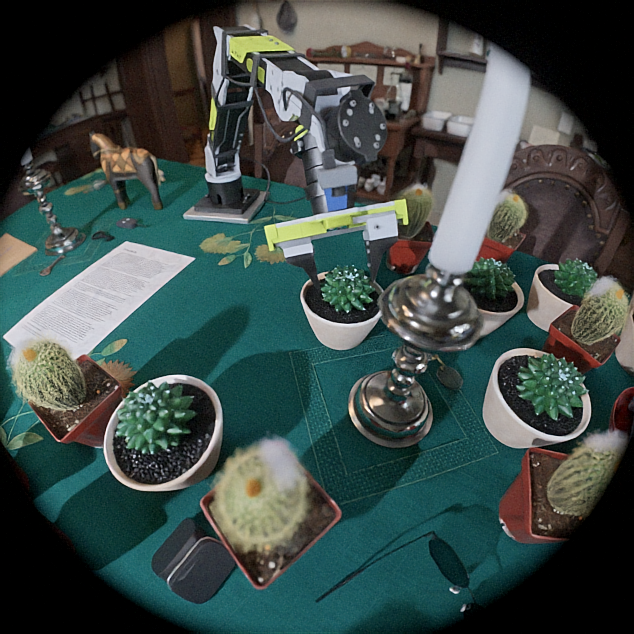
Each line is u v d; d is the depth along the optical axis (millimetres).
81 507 292
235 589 250
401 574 260
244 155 2062
